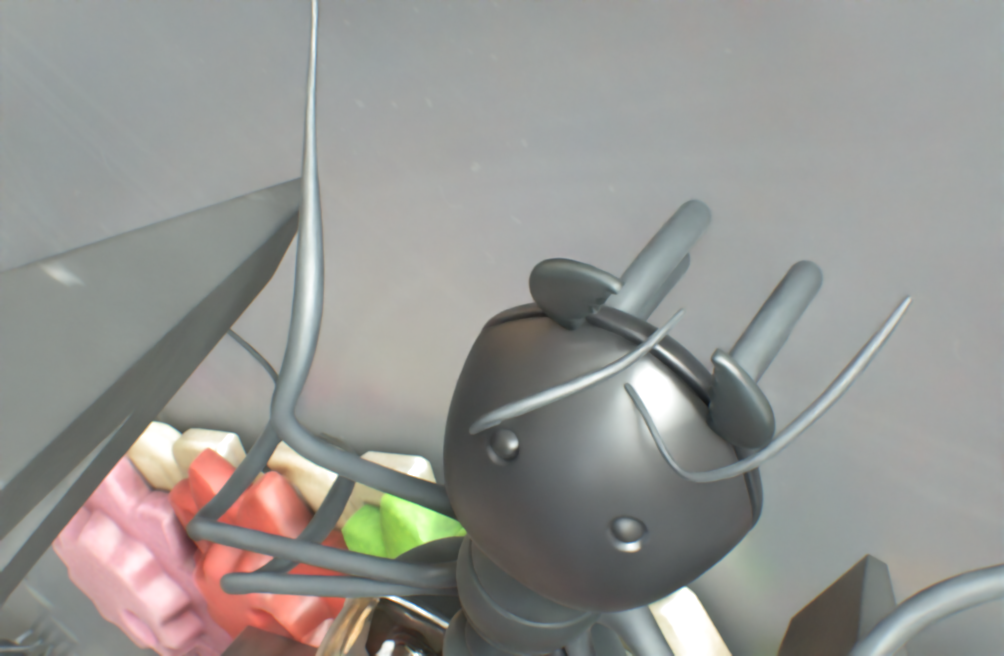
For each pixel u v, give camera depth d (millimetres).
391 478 124
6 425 100
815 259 259
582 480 102
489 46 277
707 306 283
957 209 234
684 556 106
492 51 277
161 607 463
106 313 109
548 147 283
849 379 94
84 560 474
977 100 220
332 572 396
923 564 289
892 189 240
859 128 237
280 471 408
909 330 256
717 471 96
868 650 111
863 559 127
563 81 271
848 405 276
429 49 287
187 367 126
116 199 397
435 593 139
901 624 111
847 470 286
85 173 399
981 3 210
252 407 420
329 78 311
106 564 464
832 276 259
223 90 337
